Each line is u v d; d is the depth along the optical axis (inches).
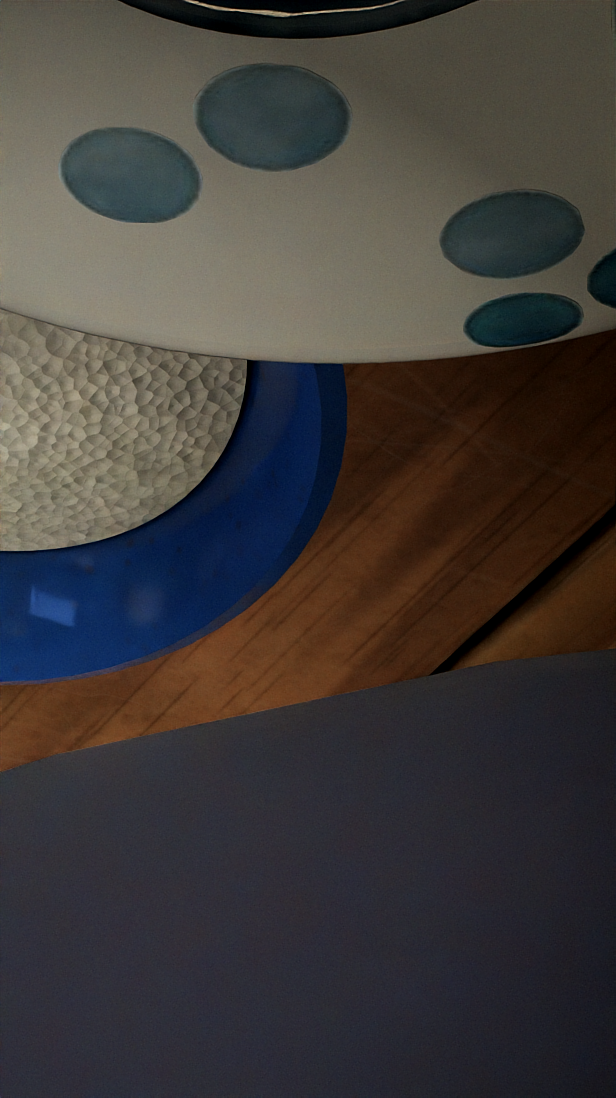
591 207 6.39
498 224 6.44
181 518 10.91
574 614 12.16
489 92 6.07
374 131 6.19
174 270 6.73
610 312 6.80
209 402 10.46
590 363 11.16
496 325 6.84
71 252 6.75
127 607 11.02
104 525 11.03
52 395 10.35
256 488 10.52
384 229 6.49
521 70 6.01
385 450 11.63
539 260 6.57
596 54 5.97
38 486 10.79
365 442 11.62
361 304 6.77
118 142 6.34
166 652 11.01
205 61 6.06
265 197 6.43
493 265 6.59
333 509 11.91
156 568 10.97
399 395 11.41
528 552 11.94
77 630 11.11
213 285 6.77
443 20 5.88
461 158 6.25
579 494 11.66
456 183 6.33
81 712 13.07
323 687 12.71
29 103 6.30
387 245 6.54
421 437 11.56
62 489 10.80
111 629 11.03
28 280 6.92
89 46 6.09
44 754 13.32
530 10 5.86
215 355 7.14
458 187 6.34
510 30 5.91
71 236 6.69
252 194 6.42
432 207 6.40
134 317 6.98
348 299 6.76
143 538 11.04
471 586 12.13
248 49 6.01
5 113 6.34
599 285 6.67
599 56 5.97
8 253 6.82
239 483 10.62
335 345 6.98
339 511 11.92
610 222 6.44
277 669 12.67
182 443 10.60
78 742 13.23
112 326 7.05
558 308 6.77
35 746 13.29
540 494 11.69
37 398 10.36
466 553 11.99
